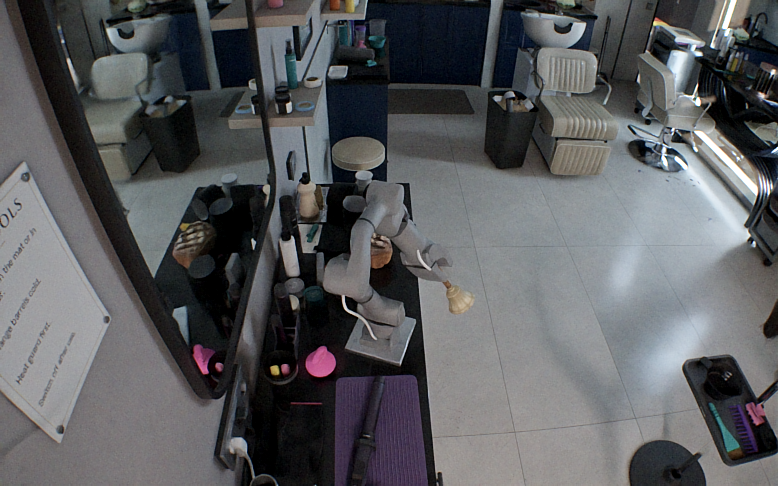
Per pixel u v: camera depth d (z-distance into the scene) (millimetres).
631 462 1746
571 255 2739
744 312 2426
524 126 3171
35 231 358
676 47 3612
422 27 4148
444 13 4069
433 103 4233
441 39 4243
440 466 1755
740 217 3172
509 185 3268
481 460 1779
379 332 1193
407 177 3278
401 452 1009
